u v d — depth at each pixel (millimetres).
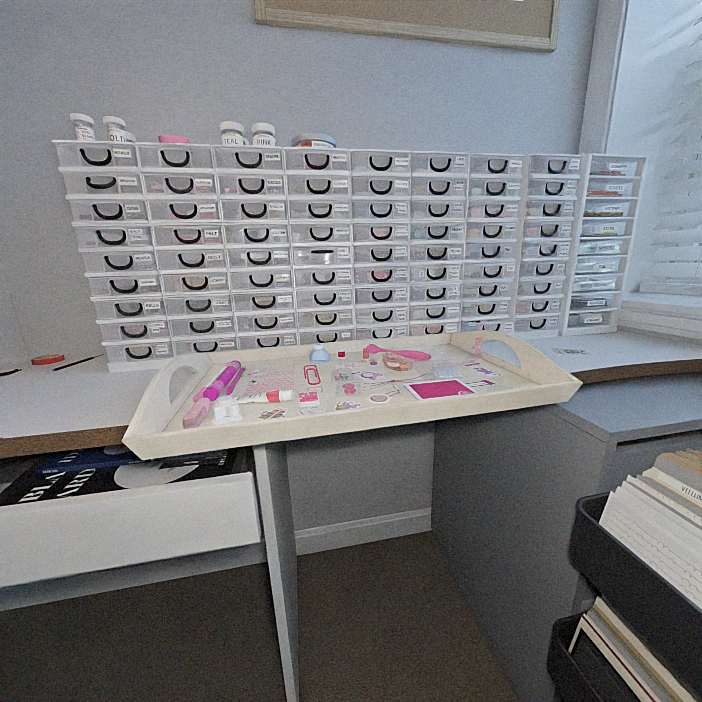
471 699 674
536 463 547
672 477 373
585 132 843
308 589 919
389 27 703
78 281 728
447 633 797
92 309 748
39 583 885
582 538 387
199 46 661
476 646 768
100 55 635
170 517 349
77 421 403
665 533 336
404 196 618
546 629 554
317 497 1001
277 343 648
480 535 750
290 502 934
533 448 551
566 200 679
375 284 651
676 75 793
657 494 367
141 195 538
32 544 328
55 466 463
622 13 737
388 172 601
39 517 322
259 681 716
